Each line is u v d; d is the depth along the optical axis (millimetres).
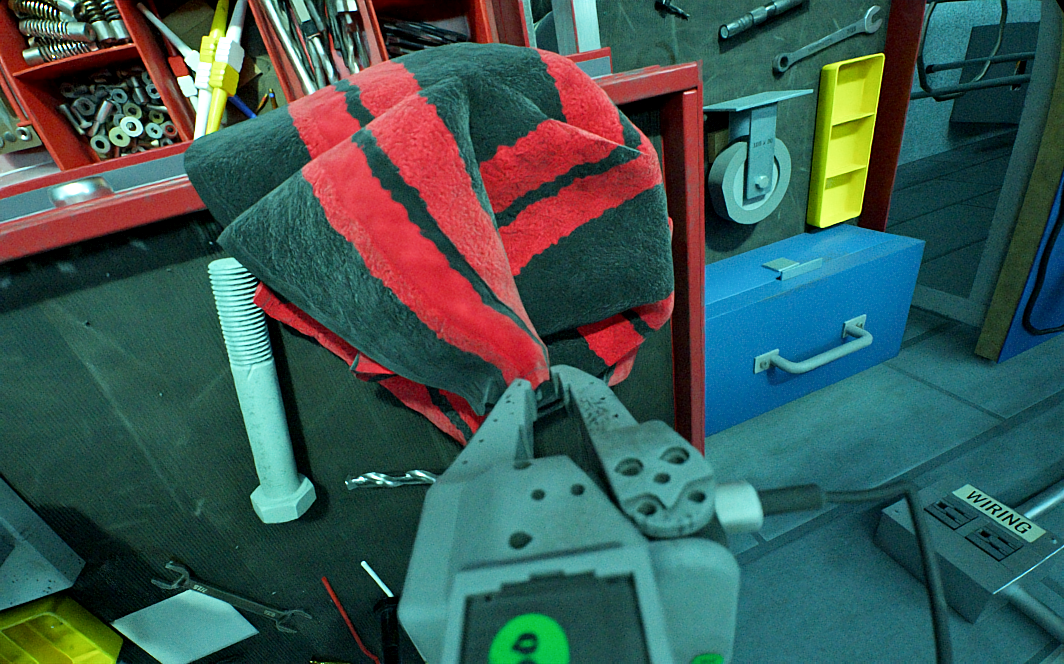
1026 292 614
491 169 195
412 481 289
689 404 330
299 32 288
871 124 579
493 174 197
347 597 328
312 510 287
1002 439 572
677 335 315
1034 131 571
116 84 265
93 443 229
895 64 560
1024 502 496
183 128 266
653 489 89
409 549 327
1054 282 628
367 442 279
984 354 686
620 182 210
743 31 489
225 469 257
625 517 86
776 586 476
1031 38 1348
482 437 135
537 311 225
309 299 189
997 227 645
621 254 223
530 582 66
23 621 240
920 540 93
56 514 238
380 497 299
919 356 740
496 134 188
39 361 206
